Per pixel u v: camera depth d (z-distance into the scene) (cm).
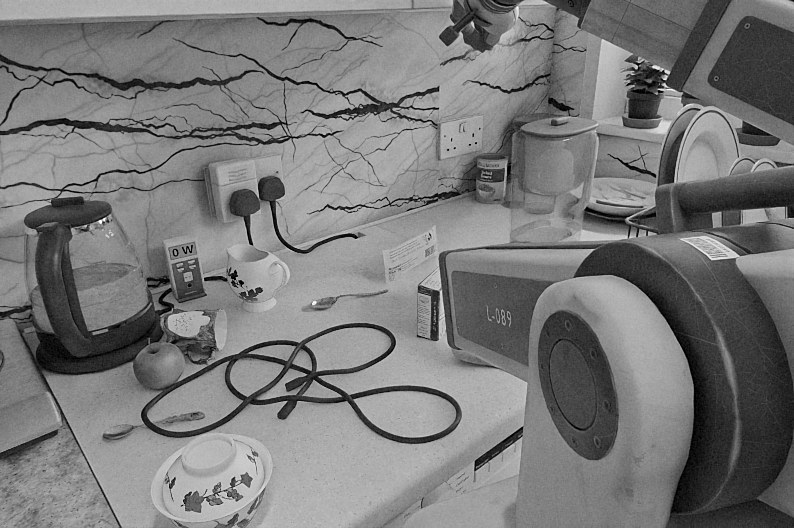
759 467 17.7
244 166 97.9
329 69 109.0
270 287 90.1
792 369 17.3
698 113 95.2
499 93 142.7
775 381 17.3
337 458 62.6
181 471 50.8
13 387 66.1
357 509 56.2
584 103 148.8
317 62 106.8
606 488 20.1
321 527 54.4
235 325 89.0
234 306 94.6
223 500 49.4
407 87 122.8
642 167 141.7
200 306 94.9
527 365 35.6
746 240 20.4
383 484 59.1
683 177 97.7
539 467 25.5
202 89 94.5
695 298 18.1
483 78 137.3
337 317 90.7
